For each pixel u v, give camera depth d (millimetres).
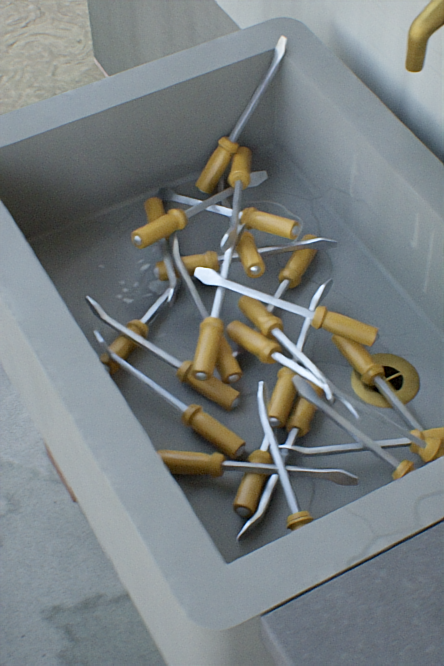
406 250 1312
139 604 1140
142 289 1365
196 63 1384
